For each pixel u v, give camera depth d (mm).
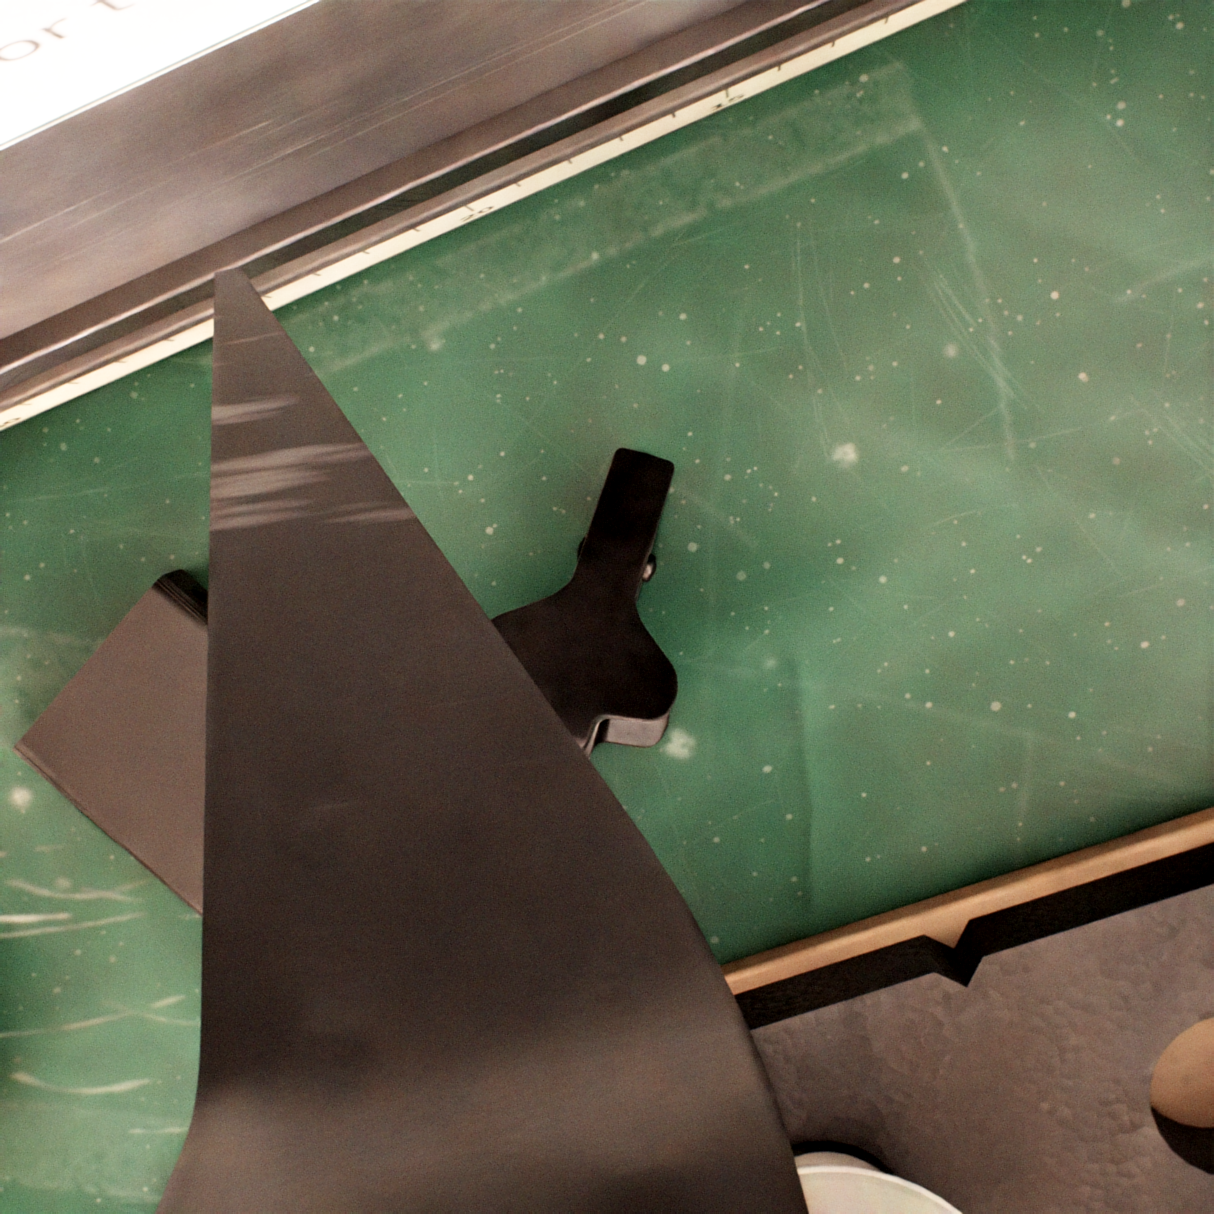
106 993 363
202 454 350
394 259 342
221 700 76
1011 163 330
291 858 69
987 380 334
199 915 347
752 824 347
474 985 63
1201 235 328
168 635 341
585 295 339
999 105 329
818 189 333
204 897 68
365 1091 60
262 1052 63
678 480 342
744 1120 52
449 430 345
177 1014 363
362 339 344
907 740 343
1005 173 330
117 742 344
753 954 350
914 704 342
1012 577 338
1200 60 325
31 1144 369
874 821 345
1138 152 327
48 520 354
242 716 75
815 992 327
